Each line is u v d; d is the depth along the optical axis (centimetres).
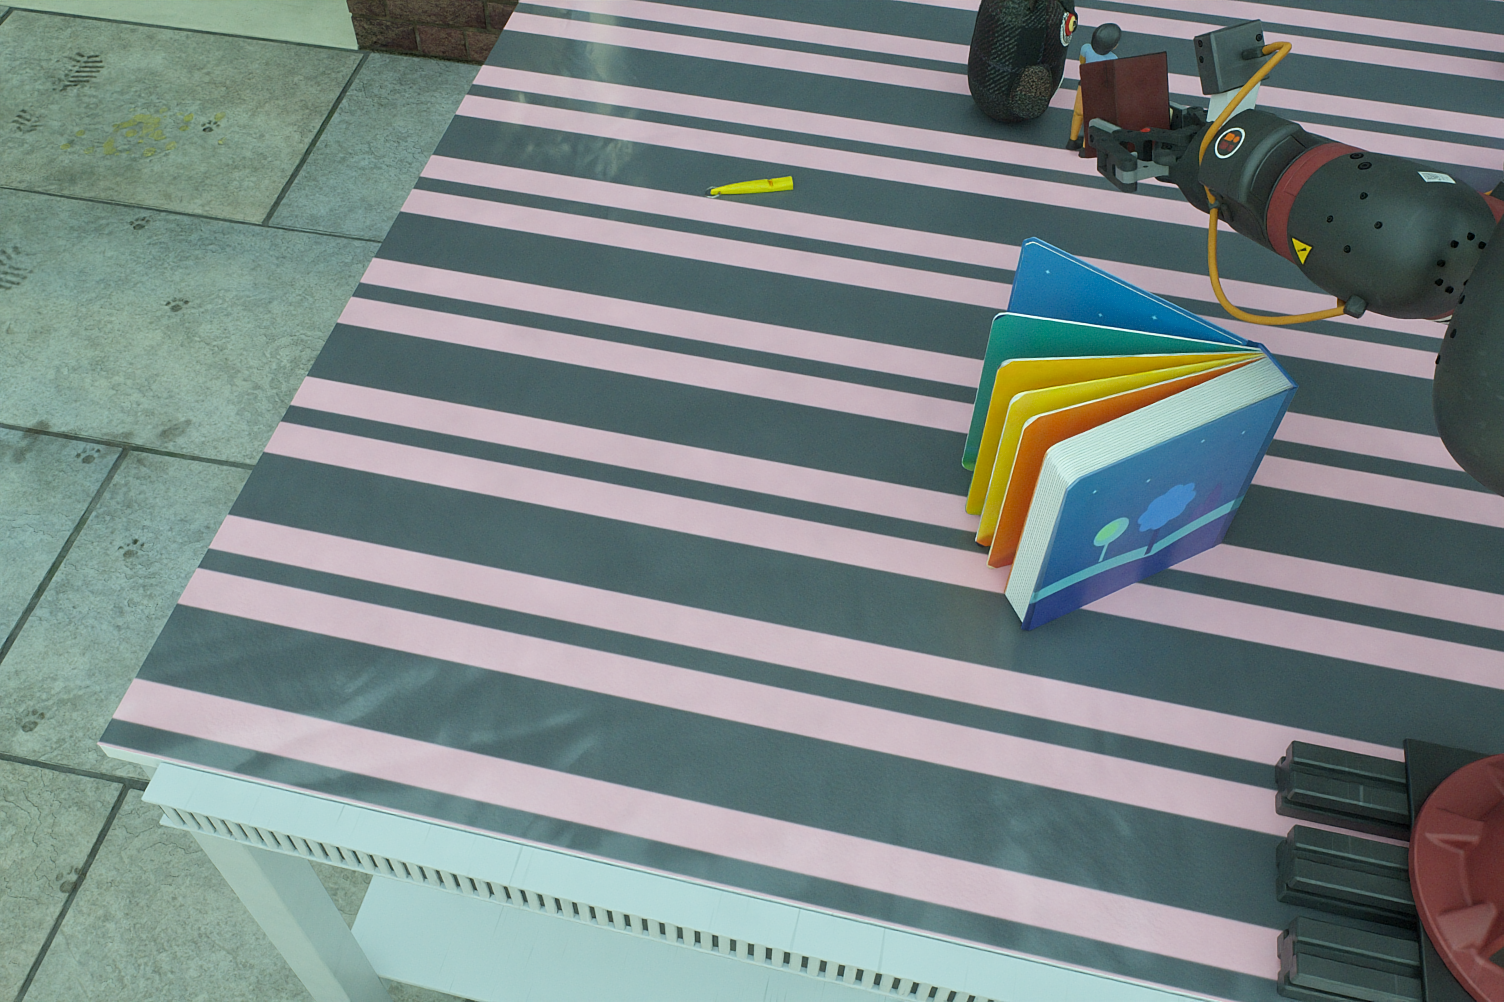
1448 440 74.3
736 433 118.0
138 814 189.9
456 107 286.4
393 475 115.2
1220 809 96.8
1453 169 139.4
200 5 309.0
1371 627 106.0
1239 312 93.7
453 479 114.9
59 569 215.1
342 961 141.4
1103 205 136.0
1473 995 84.1
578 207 135.9
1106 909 92.4
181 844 187.2
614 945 155.0
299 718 101.2
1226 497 104.3
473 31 290.1
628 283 129.3
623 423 118.7
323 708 101.7
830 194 137.1
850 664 104.0
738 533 111.5
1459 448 73.5
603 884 93.8
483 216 135.0
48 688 202.2
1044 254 105.4
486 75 149.1
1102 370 98.9
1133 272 130.2
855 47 152.2
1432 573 109.1
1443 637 105.5
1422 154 140.9
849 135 142.8
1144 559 105.9
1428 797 91.8
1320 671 103.6
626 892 93.4
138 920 180.8
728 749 99.6
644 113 145.0
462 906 157.8
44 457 228.9
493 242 132.7
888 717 101.2
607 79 148.6
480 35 290.3
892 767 98.8
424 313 126.8
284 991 175.1
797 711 101.5
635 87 147.8
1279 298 128.0
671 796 97.4
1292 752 95.2
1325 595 107.8
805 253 131.8
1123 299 103.2
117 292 252.9
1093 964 90.1
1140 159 106.5
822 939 91.4
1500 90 147.4
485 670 103.7
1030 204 136.1
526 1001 151.2
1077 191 137.3
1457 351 72.7
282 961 177.4
